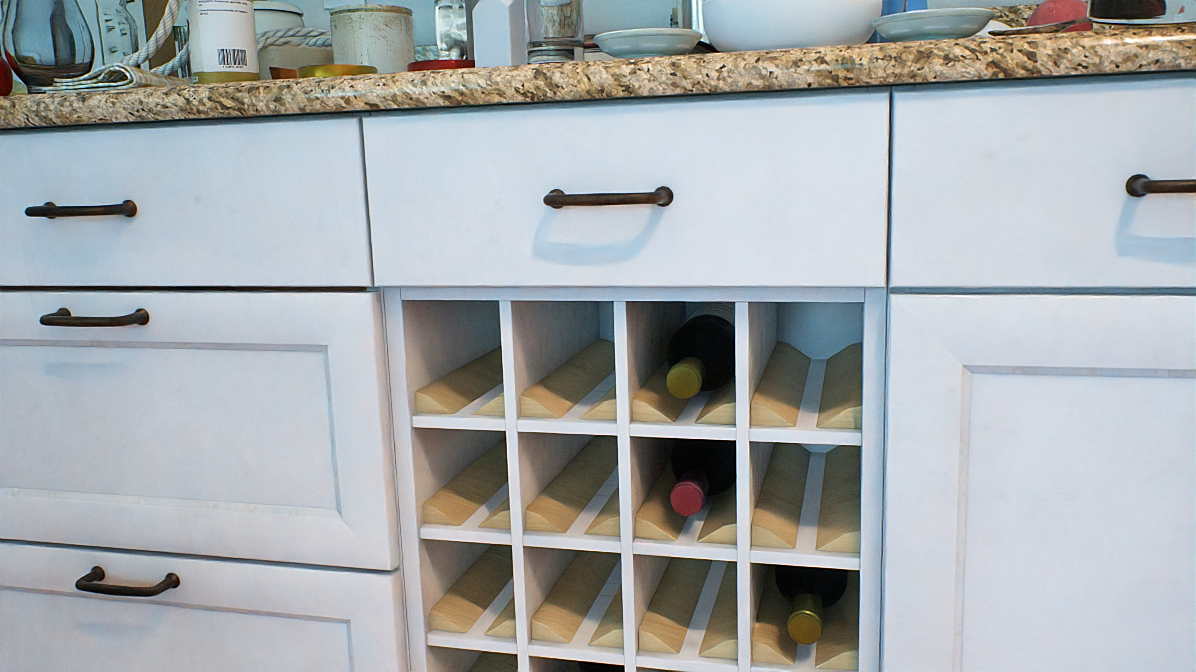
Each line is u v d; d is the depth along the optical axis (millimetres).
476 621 1034
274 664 1041
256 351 977
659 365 1046
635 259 854
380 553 975
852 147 792
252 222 944
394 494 979
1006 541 823
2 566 1105
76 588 1039
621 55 853
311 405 972
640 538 941
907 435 822
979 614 840
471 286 901
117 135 965
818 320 1166
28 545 1092
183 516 1028
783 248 820
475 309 1126
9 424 1074
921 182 783
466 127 872
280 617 1028
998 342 790
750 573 911
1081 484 800
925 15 762
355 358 942
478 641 994
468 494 1050
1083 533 806
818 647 953
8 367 1060
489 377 1093
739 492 894
